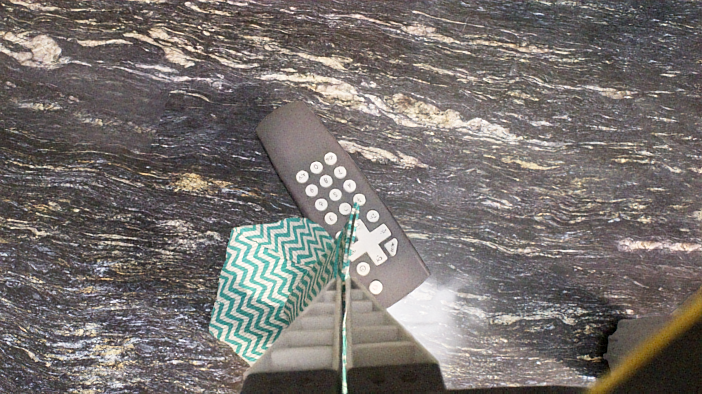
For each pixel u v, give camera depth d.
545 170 0.384
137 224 0.365
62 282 0.353
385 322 0.167
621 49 0.412
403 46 0.407
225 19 0.408
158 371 0.340
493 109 0.396
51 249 0.359
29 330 0.344
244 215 0.369
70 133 0.380
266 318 0.346
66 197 0.368
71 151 0.377
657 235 0.374
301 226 0.355
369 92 0.396
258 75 0.397
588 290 0.363
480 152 0.386
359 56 0.403
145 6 0.409
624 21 0.419
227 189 0.373
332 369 0.130
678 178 0.386
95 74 0.393
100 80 0.392
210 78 0.395
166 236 0.363
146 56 0.398
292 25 0.409
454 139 0.388
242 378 0.341
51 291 0.351
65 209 0.366
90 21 0.404
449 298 0.358
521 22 0.416
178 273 0.357
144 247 0.361
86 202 0.368
